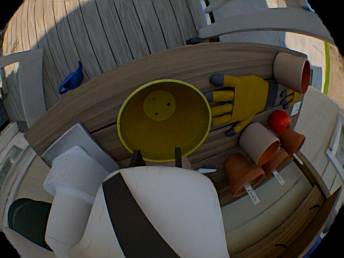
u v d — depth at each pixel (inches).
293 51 4.92
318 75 38.27
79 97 5.69
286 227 5.01
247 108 7.27
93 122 6.79
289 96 7.74
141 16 23.47
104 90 5.85
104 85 5.69
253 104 7.15
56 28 16.67
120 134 4.43
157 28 26.67
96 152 7.73
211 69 6.09
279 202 9.47
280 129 7.65
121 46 28.22
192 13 24.22
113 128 7.31
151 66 5.61
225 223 11.37
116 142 7.97
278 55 5.05
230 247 8.17
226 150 10.76
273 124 8.31
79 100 5.79
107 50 27.90
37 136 6.20
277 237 4.84
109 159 8.30
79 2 14.04
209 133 8.92
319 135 11.25
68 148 7.10
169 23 26.05
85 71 30.08
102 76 5.38
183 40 29.88
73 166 6.37
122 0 18.52
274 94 7.00
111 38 25.97
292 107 9.28
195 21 26.06
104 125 7.07
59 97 31.71
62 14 14.02
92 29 22.36
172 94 6.45
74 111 6.08
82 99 5.81
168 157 5.87
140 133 6.19
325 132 9.96
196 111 5.58
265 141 6.92
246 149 8.72
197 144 5.50
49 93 29.39
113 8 19.75
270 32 25.79
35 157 23.91
